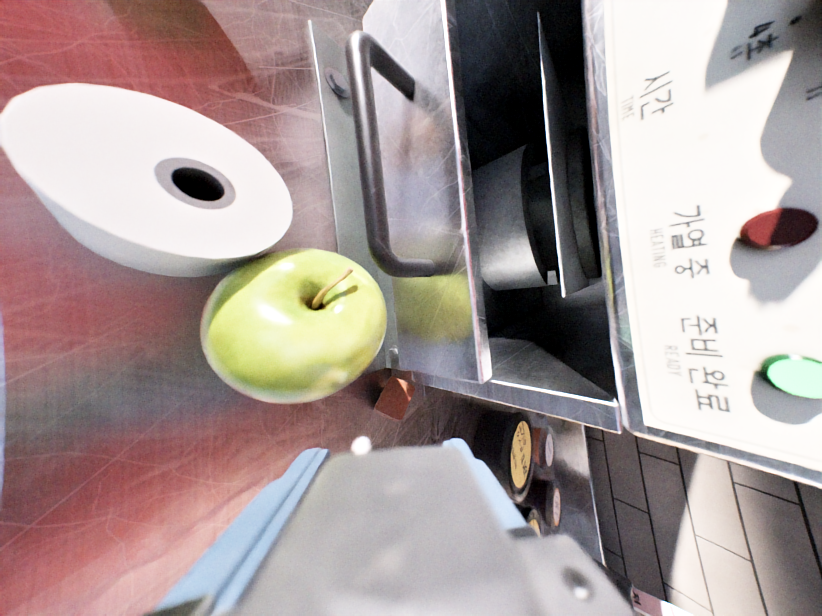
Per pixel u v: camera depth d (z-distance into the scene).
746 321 0.081
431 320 0.149
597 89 0.103
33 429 0.093
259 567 0.051
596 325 0.272
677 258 0.090
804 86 0.075
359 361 0.111
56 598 0.097
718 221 0.084
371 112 0.117
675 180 0.090
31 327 0.094
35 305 0.095
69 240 0.100
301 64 0.175
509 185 0.219
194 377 0.120
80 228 0.079
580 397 0.113
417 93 0.146
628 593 0.402
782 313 0.078
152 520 0.110
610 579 0.418
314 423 0.158
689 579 0.471
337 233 0.179
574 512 0.541
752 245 0.078
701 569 0.460
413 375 0.188
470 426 0.304
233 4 0.150
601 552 0.515
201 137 0.089
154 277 0.113
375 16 0.166
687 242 0.088
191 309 0.120
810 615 0.400
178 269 0.102
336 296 0.111
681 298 0.090
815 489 0.383
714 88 0.084
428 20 0.138
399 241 0.165
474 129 0.289
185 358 0.118
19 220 0.095
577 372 0.142
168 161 0.082
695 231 0.087
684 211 0.088
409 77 0.143
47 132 0.069
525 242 0.218
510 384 0.135
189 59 0.131
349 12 0.214
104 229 0.072
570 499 0.544
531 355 0.183
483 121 0.291
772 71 0.078
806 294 0.075
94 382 0.101
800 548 0.397
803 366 0.073
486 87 0.245
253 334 0.089
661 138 0.091
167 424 0.113
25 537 0.093
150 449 0.110
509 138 0.330
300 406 0.153
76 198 0.070
